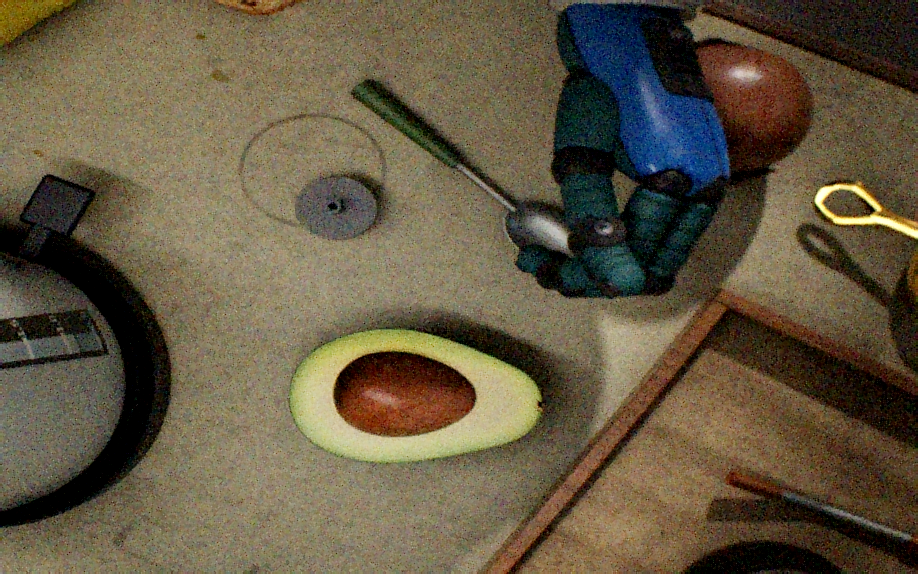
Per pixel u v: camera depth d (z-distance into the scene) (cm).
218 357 60.5
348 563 59.0
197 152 61.0
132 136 61.7
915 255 53.0
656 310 56.5
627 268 44.4
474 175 57.5
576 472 54.9
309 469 59.5
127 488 61.3
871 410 54.0
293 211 60.0
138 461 60.6
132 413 59.9
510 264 57.9
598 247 44.9
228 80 60.8
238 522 60.1
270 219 60.2
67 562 61.8
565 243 57.3
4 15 58.2
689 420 55.6
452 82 58.6
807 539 54.4
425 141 57.8
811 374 54.6
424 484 58.4
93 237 61.9
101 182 61.9
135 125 61.6
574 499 56.6
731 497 55.1
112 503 61.4
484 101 58.3
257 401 60.1
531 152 57.8
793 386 54.7
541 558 56.8
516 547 55.4
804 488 54.5
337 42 59.8
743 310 53.7
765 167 51.7
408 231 58.9
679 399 55.8
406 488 58.6
